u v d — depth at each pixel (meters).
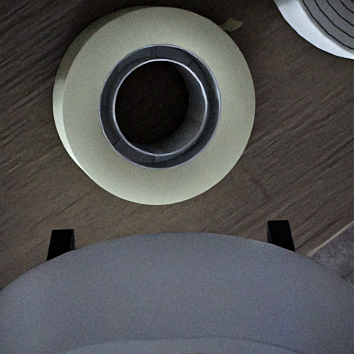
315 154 0.319
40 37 0.291
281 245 0.191
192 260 0.158
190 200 0.311
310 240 0.323
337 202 0.323
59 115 0.283
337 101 0.317
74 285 0.156
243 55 0.307
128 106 0.301
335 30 0.292
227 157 0.291
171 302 0.148
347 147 0.321
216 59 0.285
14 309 0.158
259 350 0.118
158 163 0.294
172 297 0.149
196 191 0.291
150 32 0.279
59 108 0.282
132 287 0.152
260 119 0.312
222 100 0.288
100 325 0.145
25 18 0.289
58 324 0.148
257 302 0.149
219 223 0.315
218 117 0.289
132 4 0.296
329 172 0.321
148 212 0.308
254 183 0.315
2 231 0.298
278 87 0.312
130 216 0.307
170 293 0.150
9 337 0.152
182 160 0.291
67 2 0.291
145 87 0.301
